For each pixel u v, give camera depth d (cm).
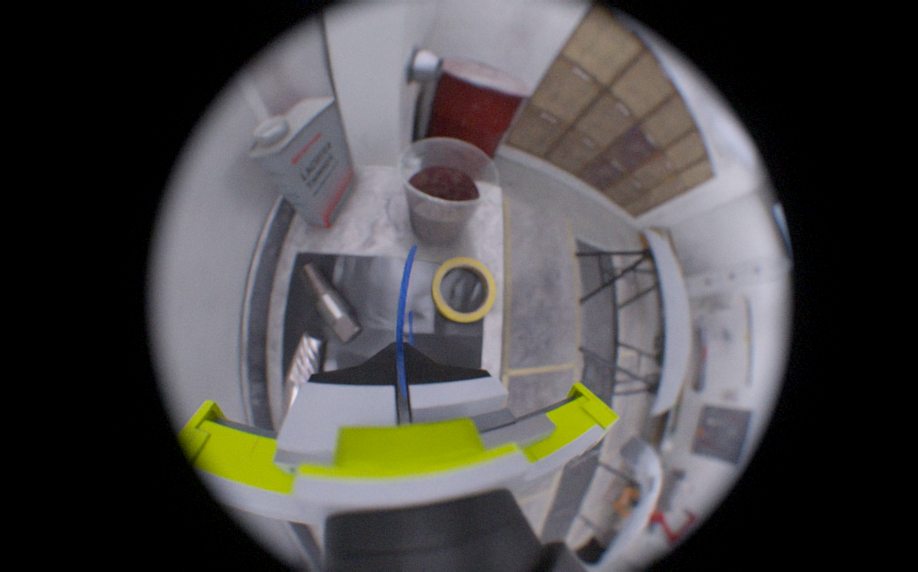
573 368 141.6
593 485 133.4
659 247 82.4
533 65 59.6
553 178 176.6
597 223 187.8
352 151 36.4
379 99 24.9
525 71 65.8
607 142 110.3
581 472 131.3
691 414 118.4
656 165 105.5
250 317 14.7
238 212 11.0
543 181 169.3
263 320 17.6
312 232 23.2
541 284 143.2
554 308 143.7
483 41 46.0
